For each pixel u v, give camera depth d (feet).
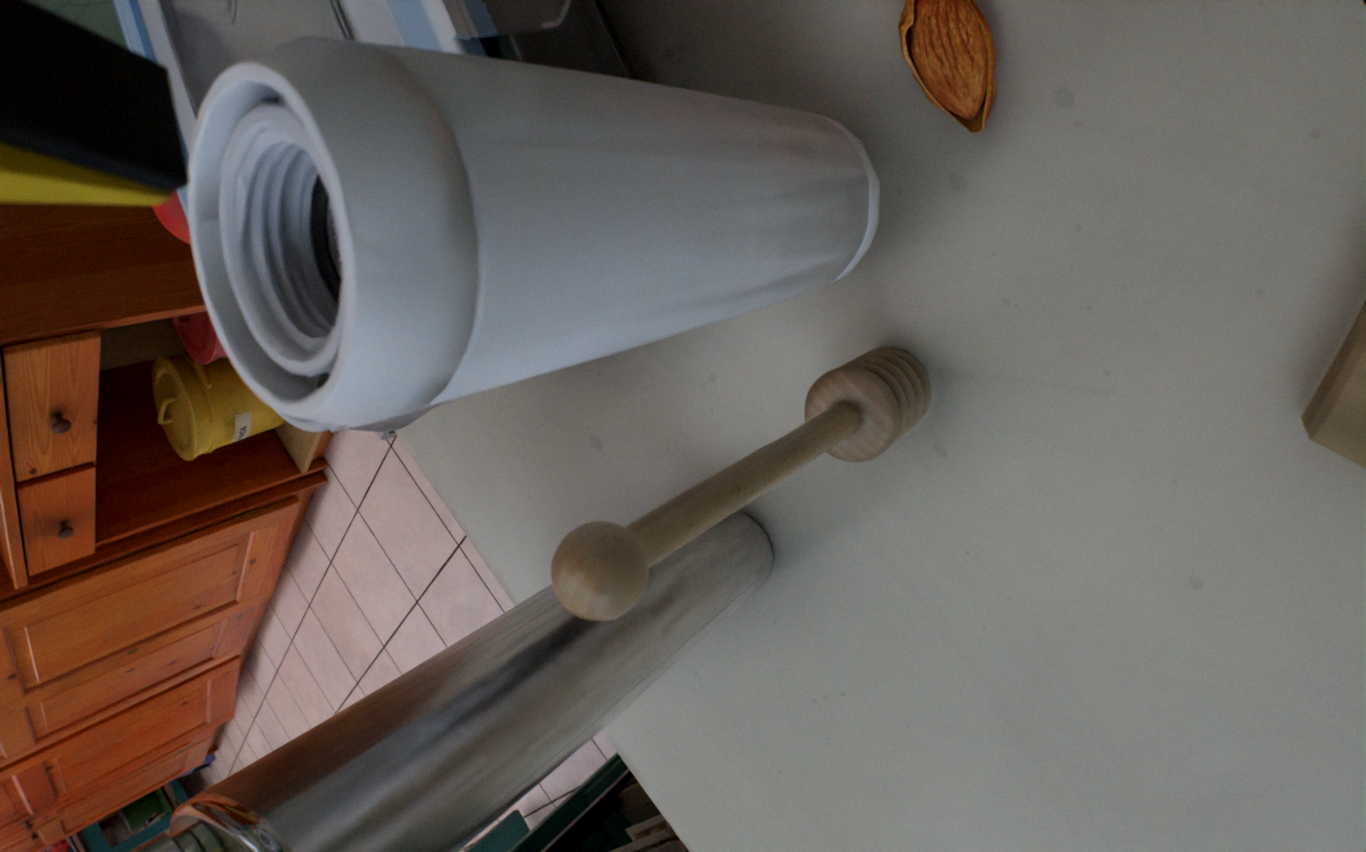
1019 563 0.525
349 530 7.156
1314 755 0.420
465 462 0.913
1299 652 0.417
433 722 0.404
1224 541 0.435
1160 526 0.458
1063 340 0.469
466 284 0.204
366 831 0.343
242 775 0.408
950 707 0.589
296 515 7.549
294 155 0.230
